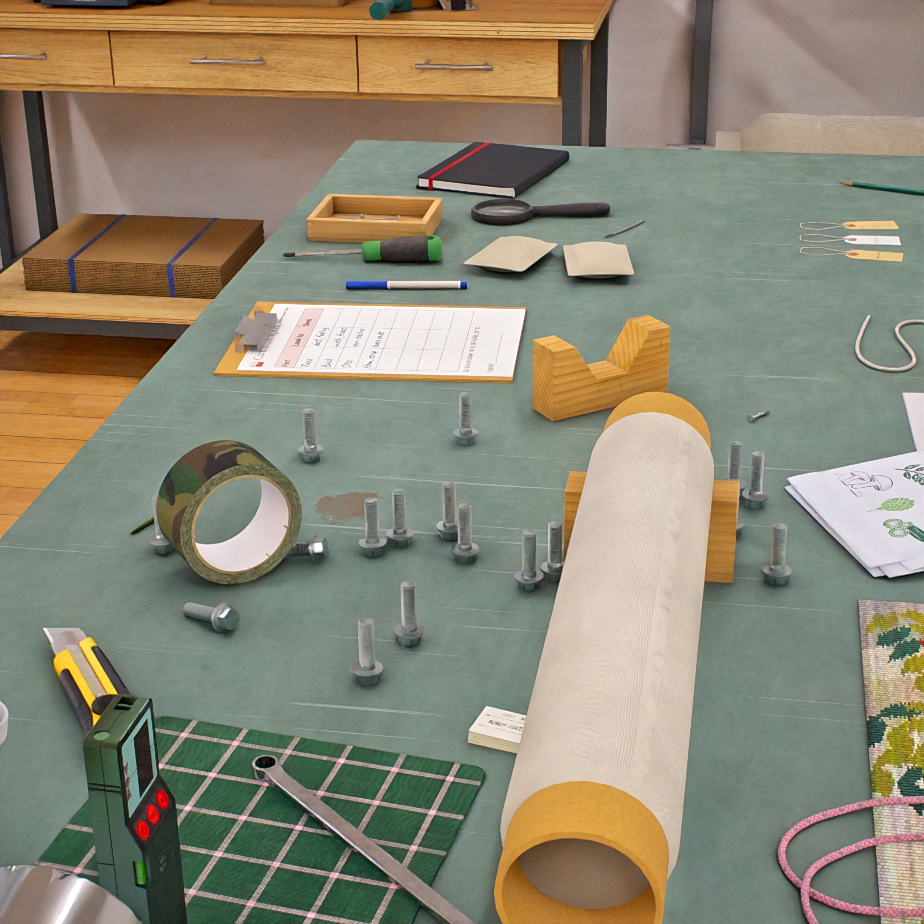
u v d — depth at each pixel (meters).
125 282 4.254
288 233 2.326
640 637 1.074
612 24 4.361
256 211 4.733
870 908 1.050
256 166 4.679
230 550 1.472
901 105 4.322
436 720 1.254
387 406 1.783
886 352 1.899
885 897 1.065
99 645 1.357
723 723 1.245
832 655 1.328
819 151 4.093
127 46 3.869
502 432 1.718
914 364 1.860
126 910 0.905
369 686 1.297
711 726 1.242
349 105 4.565
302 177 4.670
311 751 1.217
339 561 1.478
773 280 2.123
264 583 1.444
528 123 4.502
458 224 2.352
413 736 1.236
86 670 1.299
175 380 1.856
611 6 4.343
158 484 1.621
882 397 1.785
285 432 1.726
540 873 0.973
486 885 1.085
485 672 1.313
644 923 0.936
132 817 0.965
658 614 1.108
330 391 1.821
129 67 3.888
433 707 1.270
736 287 2.101
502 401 1.790
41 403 4.139
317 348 1.926
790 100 4.363
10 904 0.876
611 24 4.361
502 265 2.140
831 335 1.949
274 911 1.062
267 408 1.782
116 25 3.812
